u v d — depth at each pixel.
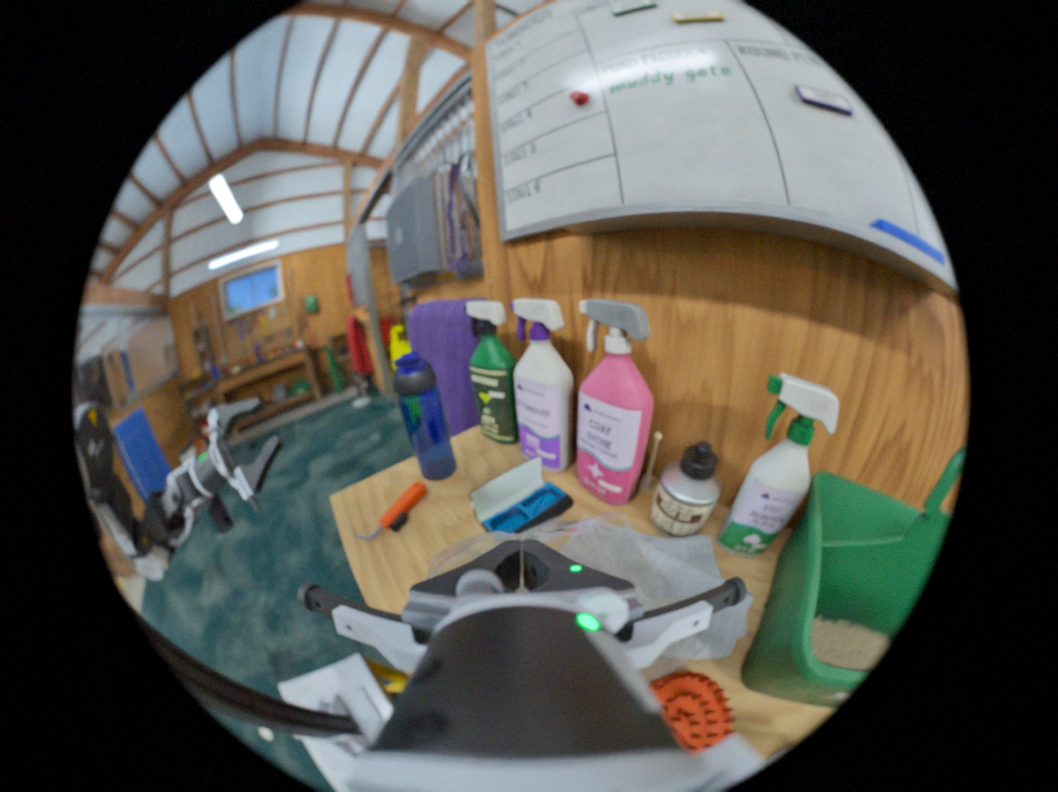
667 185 0.212
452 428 1.071
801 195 0.098
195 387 1.735
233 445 1.994
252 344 2.543
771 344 0.202
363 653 0.541
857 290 0.089
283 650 0.377
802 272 0.144
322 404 3.121
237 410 0.205
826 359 0.148
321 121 1.593
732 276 0.214
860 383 0.111
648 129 0.185
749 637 0.108
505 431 0.511
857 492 0.100
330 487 1.534
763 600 0.139
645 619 0.057
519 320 0.402
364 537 0.292
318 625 0.591
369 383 3.614
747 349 0.228
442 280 1.178
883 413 0.081
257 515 1.115
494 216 0.445
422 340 1.123
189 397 1.624
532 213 0.369
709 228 0.210
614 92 0.175
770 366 0.210
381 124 2.143
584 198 0.297
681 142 0.168
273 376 2.960
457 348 0.909
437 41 0.721
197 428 1.793
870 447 0.099
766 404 0.224
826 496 0.141
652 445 0.372
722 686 0.072
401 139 1.166
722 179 0.161
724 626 0.129
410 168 1.116
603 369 0.308
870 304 0.078
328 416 2.721
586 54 0.146
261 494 1.327
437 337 1.004
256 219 2.024
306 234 2.834
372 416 2.651
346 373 3.950
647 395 0.287
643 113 0.174
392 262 1.341
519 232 0.401
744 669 0.073
